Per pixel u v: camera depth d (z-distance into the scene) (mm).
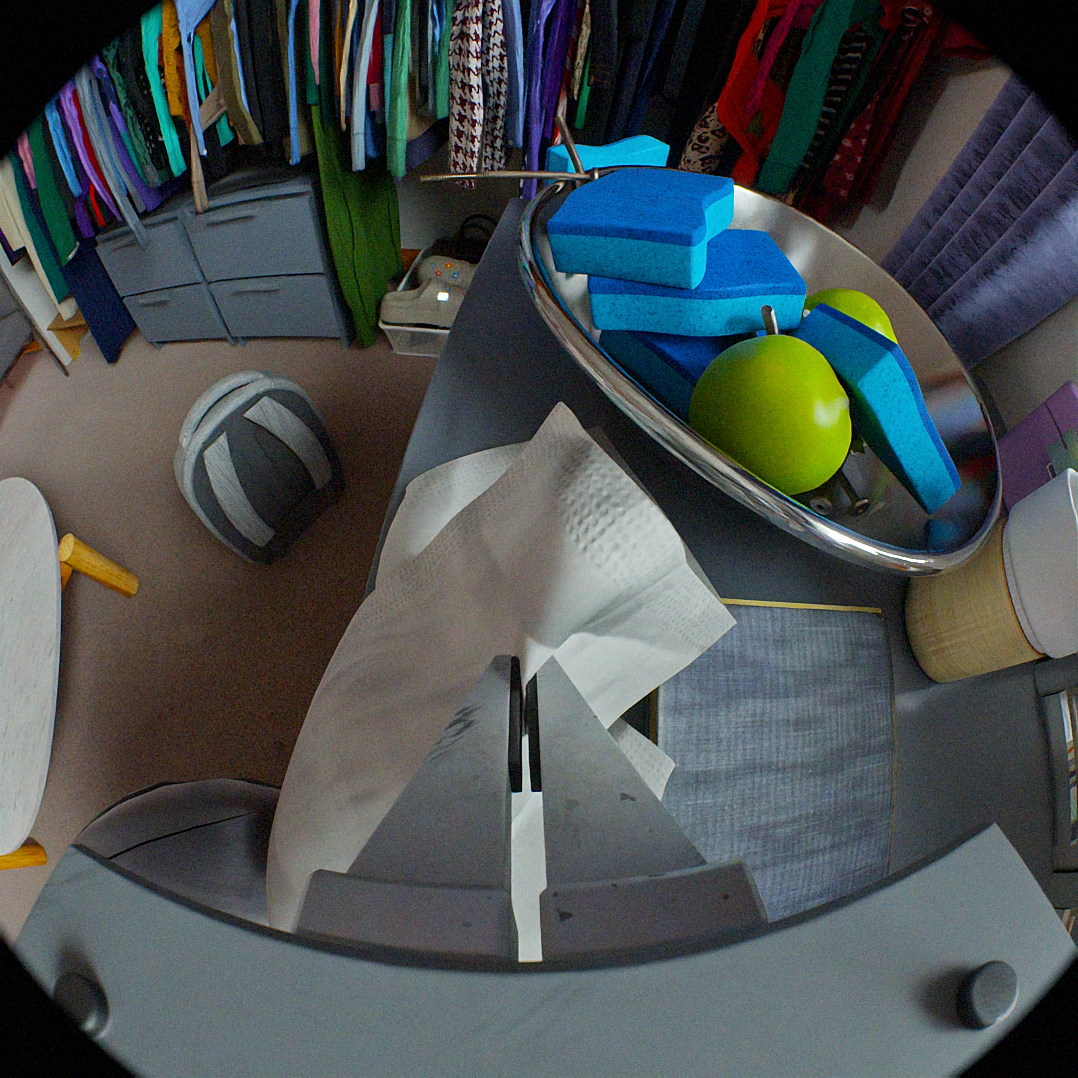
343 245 791
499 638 111
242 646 817
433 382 216
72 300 722
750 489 124
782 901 127
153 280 801
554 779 66
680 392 204
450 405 211
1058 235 127
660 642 128
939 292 298
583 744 73
